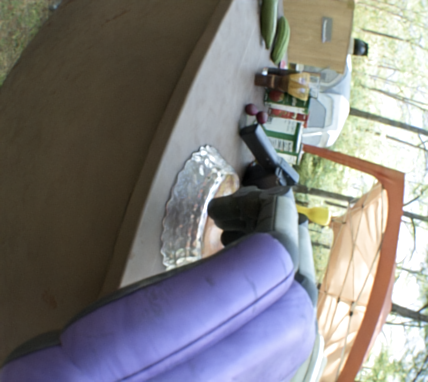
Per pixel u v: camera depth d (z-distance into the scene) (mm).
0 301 309
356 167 2314
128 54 358
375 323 1856
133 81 332
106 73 359
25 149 378
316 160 14222
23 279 300
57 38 487
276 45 591
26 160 367
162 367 83
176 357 85
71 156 328
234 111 432
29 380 61
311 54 968
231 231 270
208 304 93
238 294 97
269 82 492
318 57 968
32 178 347
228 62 354
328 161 13580
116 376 74
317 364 538
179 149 288
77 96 366
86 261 274
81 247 281
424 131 10205
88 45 412
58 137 351
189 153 313
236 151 498
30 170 355
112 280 240
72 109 360
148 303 90
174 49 329
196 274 102
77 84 378
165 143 265
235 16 333
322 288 4740
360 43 858
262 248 109
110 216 280
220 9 310
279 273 105
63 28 499
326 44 874
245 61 424
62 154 336
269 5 409
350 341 3189
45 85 421
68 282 274
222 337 97
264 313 109
